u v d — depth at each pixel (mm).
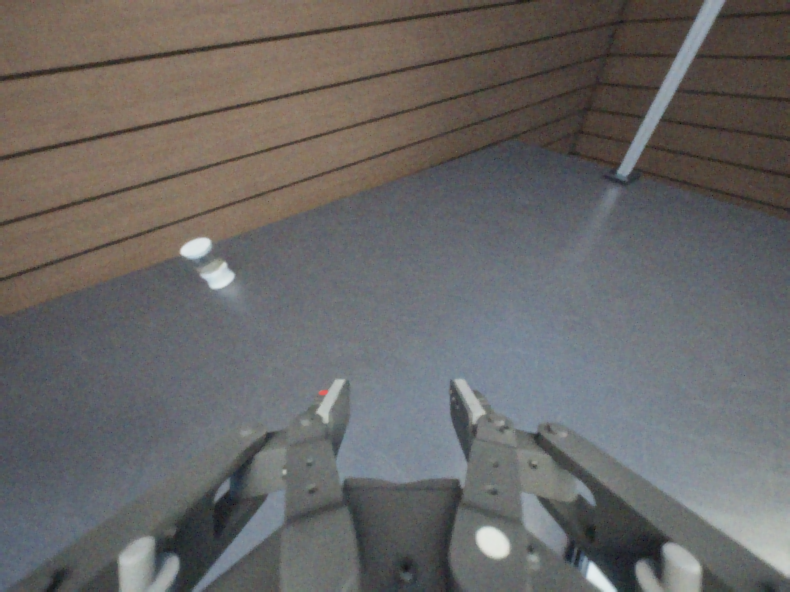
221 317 478
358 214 684
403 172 1029
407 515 59
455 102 973
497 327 407
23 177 547
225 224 800
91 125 555
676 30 1052
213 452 79
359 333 424
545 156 817
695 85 1072
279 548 52
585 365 352
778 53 895
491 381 350
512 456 69
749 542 230
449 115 991
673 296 415
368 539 54
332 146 834
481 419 96
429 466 291
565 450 79
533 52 1027
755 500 248
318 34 662
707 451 277
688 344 359
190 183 699
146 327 479
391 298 470
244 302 499
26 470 330
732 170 1087
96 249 675
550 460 83
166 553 57
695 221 534
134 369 418
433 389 350
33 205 577
